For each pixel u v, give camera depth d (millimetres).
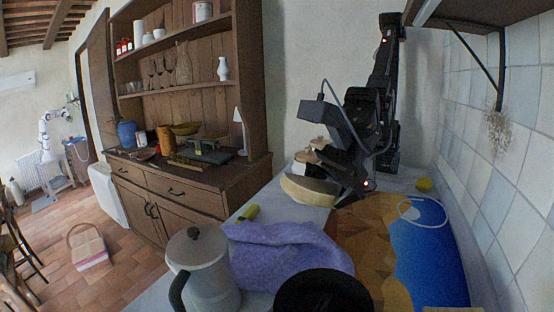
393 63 632
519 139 215
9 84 1466
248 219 515
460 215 401
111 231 1670
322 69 879
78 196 2259
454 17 266
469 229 348
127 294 1057
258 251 427
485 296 202
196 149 1042
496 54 268
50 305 736
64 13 1314
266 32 928
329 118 292
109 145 1778
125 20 1200
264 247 438
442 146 647
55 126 2488
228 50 1034
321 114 286
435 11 266
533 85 168
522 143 206
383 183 695
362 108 317
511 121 242
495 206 270
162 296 306
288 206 599
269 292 331
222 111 1184
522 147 206
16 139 1812
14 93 1658
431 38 631
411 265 348
